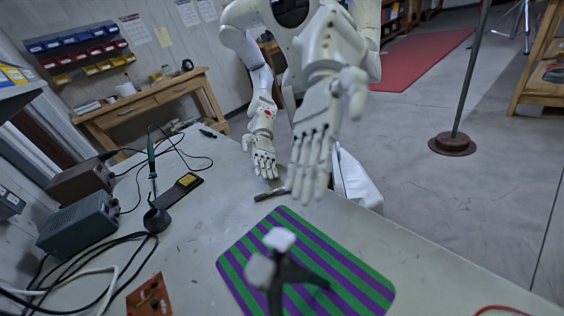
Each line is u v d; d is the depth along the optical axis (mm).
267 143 675
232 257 446
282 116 2921
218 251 471
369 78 580
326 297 342
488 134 1633
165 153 981
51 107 1640
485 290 301
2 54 1423
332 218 464
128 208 699
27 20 1862
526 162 1350
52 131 1678
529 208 1123
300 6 686
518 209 1133
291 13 691
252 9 685
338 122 257
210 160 816
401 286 331
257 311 352
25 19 1854
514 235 1040
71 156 1766
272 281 188
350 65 303
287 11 699
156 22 2435
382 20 4126
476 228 1111
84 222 562
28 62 1889
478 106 1951
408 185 1444
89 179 758
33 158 933
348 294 337
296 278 230
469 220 1153
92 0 2070
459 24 4329
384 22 4160
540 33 1397
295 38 395
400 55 3698
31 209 715
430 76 2724
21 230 620
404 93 2534
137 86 2504
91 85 2250
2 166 722
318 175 237
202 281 424
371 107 2467
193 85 2376
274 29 720
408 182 1464
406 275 341
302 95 924
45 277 539
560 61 1755
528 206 1132
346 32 311
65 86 2131
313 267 385
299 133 298
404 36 4698
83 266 541
